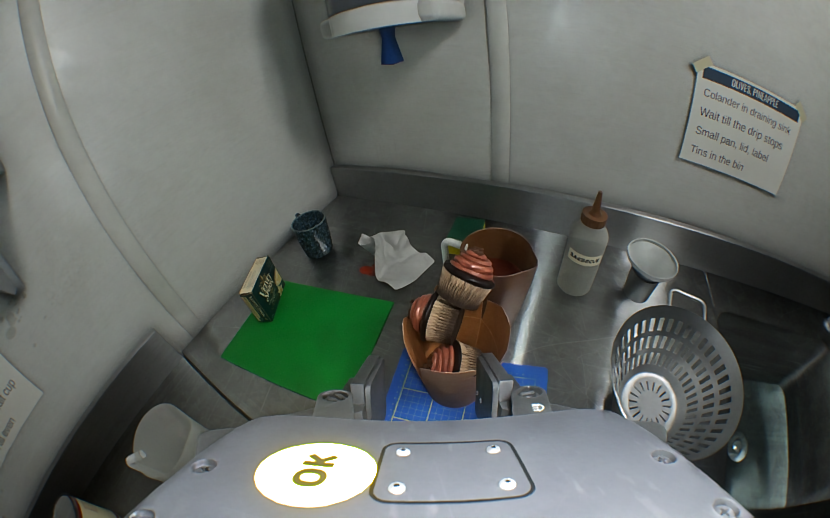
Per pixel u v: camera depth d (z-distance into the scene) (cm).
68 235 29.7
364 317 55.9
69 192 28.4
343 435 5.6
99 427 33.5
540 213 64.6
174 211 48.9
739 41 19.7
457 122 62.4
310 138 77.3
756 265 38.2
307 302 60.7
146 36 31.1
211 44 43.6
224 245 61.8
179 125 44.7
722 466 21.0
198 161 50.9
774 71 17.4
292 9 56.4
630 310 46.9
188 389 47.1
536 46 43.4
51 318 27.4
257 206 67.9
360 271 65.6
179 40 37.3
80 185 30.0
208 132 50.9
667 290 47.8
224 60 47.8
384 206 84.1
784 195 27.7
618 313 47.1
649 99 38.4
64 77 20.8
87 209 32.3
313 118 76.0
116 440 36.7
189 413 43.1
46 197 24.5
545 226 66.1
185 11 35.2
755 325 35.8
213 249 59.3
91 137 29.6
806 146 18.8
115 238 38.3
